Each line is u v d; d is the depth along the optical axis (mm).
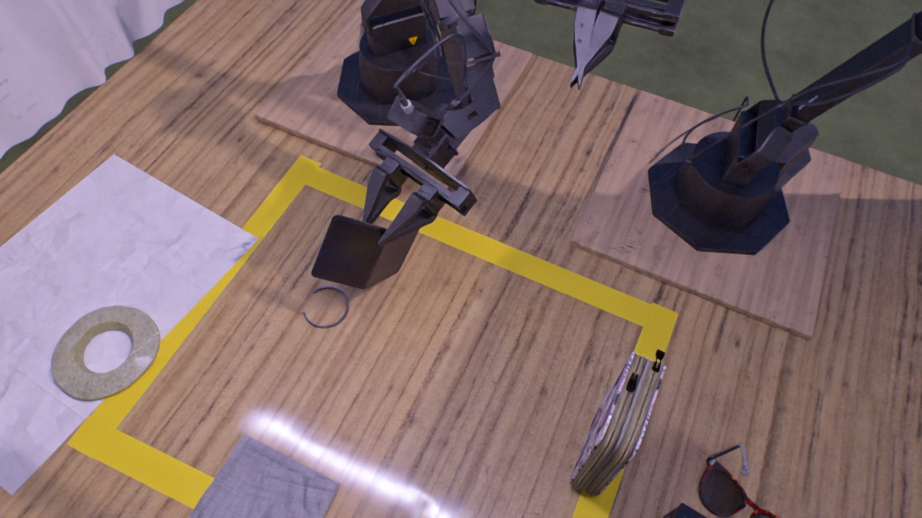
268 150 1037
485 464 781
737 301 900
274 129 1062
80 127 1050
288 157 1030
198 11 1215
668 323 892
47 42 1004
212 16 1209
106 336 853
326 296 897
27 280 895
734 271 927
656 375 645
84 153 1021
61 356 823
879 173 1054
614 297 912
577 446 796
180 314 874
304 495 752
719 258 938
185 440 784
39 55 1008
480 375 842
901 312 914
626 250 940
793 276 926
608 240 949
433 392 828
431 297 902
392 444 790
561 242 960
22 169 999
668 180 1003
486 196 1001
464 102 795
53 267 907
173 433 788
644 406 624
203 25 1195
